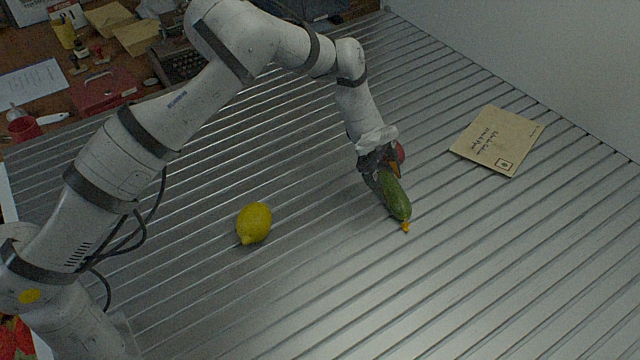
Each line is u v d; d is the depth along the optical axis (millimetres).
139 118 576
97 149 580
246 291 941
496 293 919
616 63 1082
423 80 1405
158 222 1078
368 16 1678
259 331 885
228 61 570
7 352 1774
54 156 1233
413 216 1056
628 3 1003
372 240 1015
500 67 1381
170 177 1177
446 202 1096
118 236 1045
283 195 1112
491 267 959
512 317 893
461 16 1425
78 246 607
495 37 1350
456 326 875
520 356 832
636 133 1112
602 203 1078
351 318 894
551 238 1017
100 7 1952
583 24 1110
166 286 955
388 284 941
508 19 1285
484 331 867
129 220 1080
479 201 1095
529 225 1028
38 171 1196
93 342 753
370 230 1034
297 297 928
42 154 1240
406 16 1638
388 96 1357
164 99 580
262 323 893
